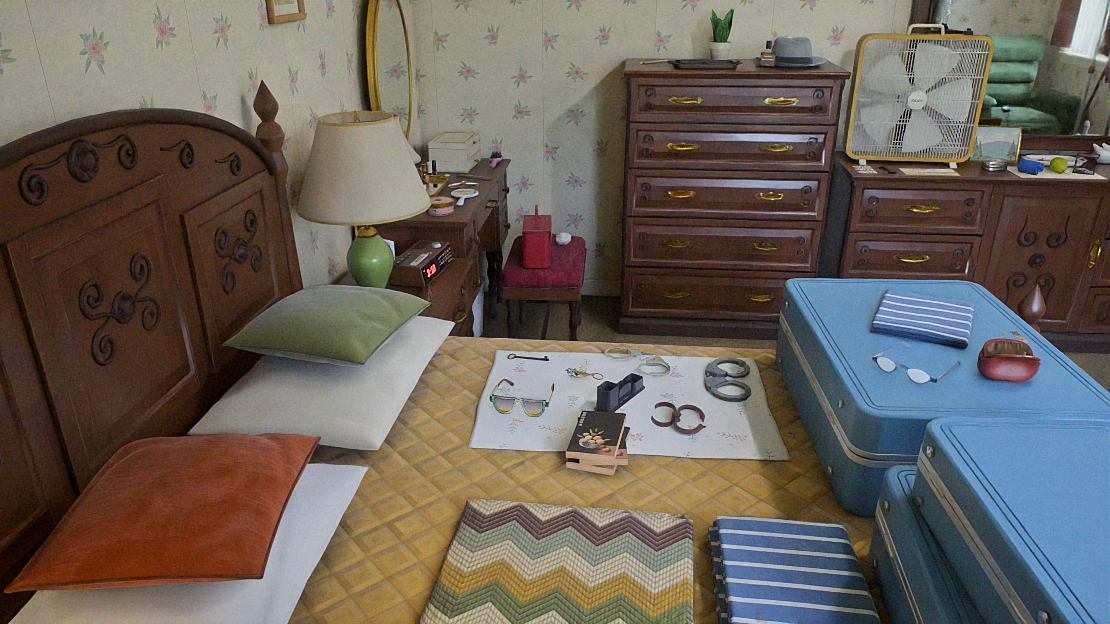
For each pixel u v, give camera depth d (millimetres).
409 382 1931
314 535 1391
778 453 1785
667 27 3705
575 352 2265
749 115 3365
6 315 1284
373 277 2562
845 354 1715
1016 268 3503
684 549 1462
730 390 2051
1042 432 1259
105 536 1156
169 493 1212
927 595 1155
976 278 3539
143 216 1641
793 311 2005
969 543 1122
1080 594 936
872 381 1603
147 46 1769
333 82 2848
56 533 1199
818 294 2026
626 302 3767
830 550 1413
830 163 3410
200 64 1984
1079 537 1029
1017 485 1132
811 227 3528
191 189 1825
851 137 3668
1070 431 1261
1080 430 1264
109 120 1505
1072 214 3385
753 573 1356
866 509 1568
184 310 1794
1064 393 1554
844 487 1586
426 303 2061
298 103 2563
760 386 2069
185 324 1803
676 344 3725
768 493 1658
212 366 1933
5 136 1382
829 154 3393
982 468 1170
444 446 1825
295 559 1324
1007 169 3467
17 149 1286
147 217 1653
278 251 2257
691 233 3600
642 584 1383
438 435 1868
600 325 3926
